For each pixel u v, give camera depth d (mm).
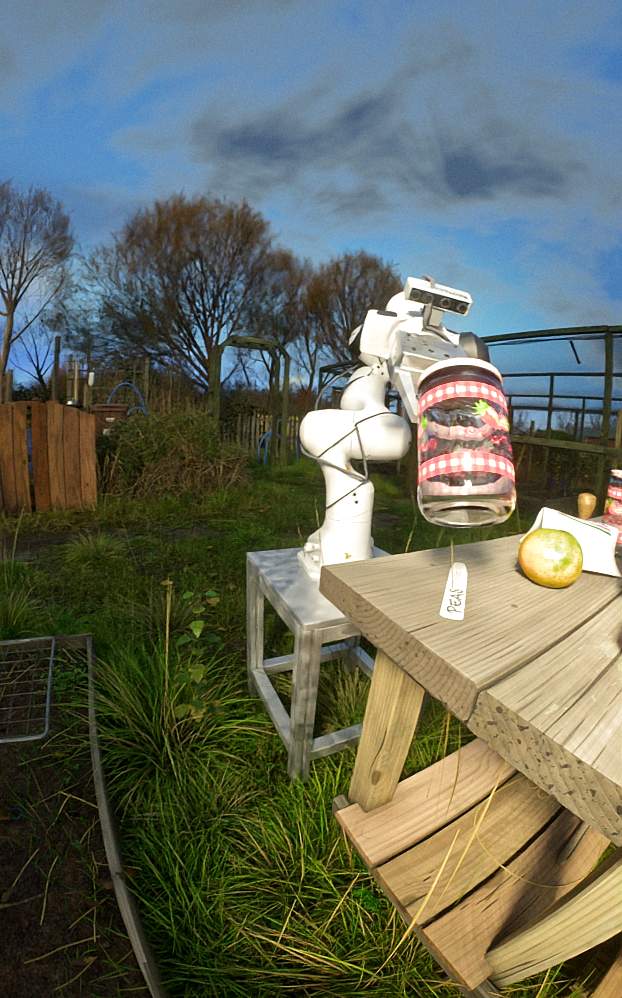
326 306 21216
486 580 364
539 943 141
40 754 578
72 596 1517
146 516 3018
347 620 648
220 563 2122
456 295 394
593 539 391
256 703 986
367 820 450
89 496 2957
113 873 349
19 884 276
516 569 397
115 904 309
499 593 331
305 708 668
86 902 263
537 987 160
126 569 1921
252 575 917
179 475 3586
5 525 2421
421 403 306
